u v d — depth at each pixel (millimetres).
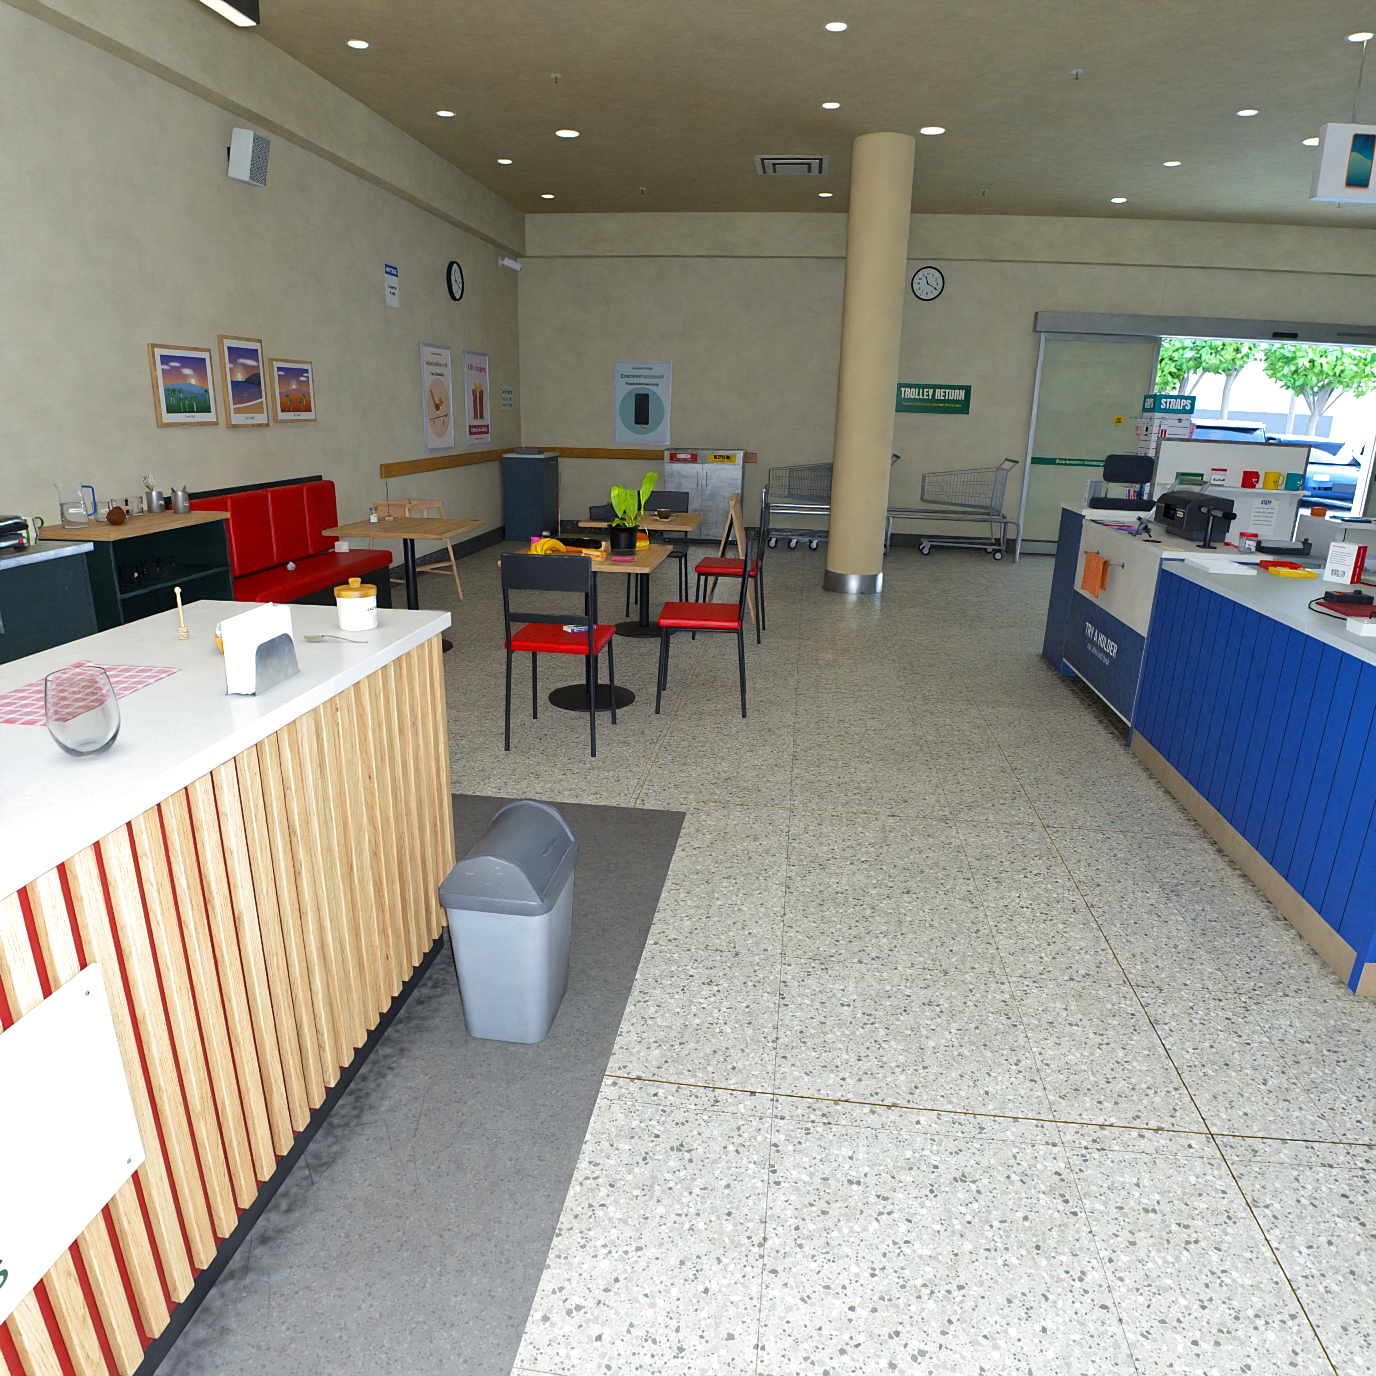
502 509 9757
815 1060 2041
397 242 6864
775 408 9773
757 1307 1454
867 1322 1430
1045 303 9105
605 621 6194
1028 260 8885
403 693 2001
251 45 4667
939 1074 2001
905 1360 1368
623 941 2488
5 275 3470
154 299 4330
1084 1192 1685
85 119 3785
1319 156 4443
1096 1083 1975
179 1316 1361
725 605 4505
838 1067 2020
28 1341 1003
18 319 3554
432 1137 1790
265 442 5365
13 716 1386
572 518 10430
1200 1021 2184
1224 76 4919
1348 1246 1554
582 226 9340
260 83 4780
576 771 3643
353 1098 1885
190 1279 1314
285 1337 1373
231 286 4919
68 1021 1048
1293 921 2609
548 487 9766
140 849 1196
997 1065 2031
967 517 9100
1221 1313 1437
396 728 1963
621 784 3529
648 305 9625
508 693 3783
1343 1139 1804
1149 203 7993
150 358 4323
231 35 4495
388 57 5077
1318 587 3259
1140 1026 2166
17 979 984
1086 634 4736
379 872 1938
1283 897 2675
